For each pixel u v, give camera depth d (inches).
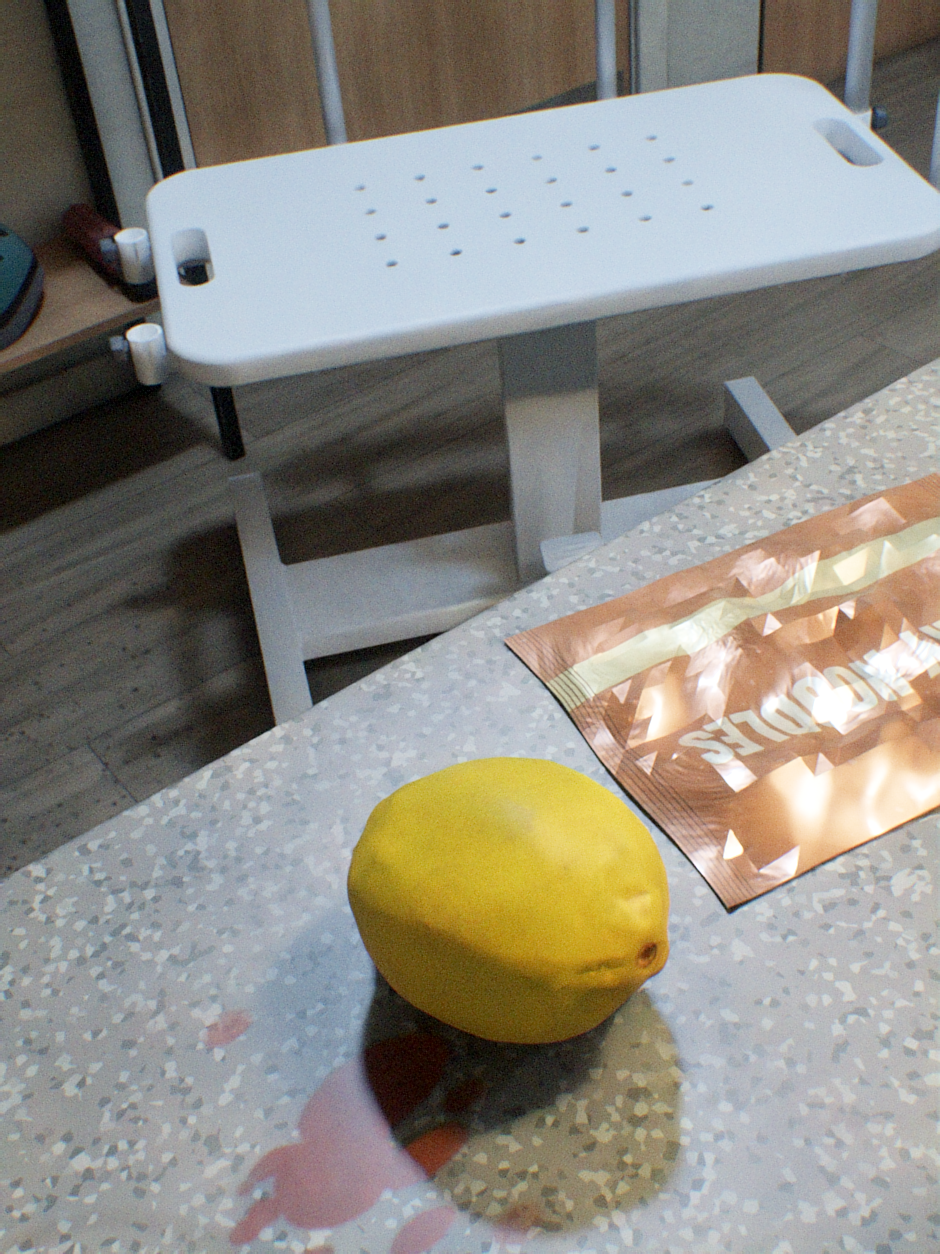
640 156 61.17
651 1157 11.31
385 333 52.57
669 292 54.05
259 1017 12.49
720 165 60.02
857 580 15.90
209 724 67.28
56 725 67.97
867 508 16.69
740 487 17.40
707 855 13.34
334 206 59.87
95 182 79.99
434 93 92.46
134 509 79.89
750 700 14.70
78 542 78.09
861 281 91.88
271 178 62.23
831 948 12.58
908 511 16.63
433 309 53.23
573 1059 11.98
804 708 14.47
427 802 11.54
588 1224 10.96
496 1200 11.15
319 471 81.22
